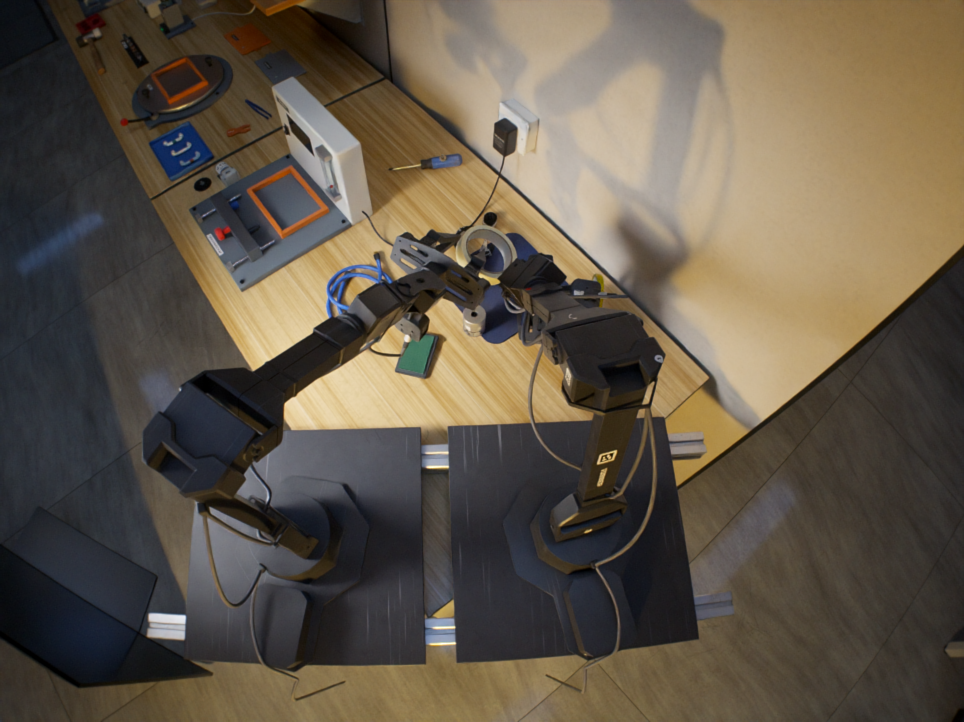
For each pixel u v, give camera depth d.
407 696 1.565
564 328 0.600
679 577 0.865
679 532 0.898
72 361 1.982
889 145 0.558
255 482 0.898
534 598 0.843
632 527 0.891
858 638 1.670
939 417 2.070
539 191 1.218
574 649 0.803
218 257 1.149
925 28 0.447
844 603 1.727
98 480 1.786
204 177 1.246
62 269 2.171
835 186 0.652
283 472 0.909
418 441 0.947
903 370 2.163
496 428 0.965
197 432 0.476
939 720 1.529
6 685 1.439
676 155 0.849
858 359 2.172
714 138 0.769
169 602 1.630
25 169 2.441
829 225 0.693
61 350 1.999
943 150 0.505
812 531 1.843
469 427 0.963
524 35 0.951
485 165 1.298
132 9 1.610
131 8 1.614
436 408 1.025
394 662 0.789
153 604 1.621
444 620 0.827
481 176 1.281
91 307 2.094
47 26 3.057
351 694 1.556
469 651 0.803
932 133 0.505
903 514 1.877
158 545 1.708
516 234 1.206
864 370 2.150
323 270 1.145
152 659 1.333
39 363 1.967
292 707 1.523
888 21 0.473
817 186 0.675
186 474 0.474
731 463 1.947
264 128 1.330
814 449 1.984
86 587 1.610
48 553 1.643
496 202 1.248
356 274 1.124
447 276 0.827
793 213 0.732
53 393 1.916
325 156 1.021
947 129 0.488
